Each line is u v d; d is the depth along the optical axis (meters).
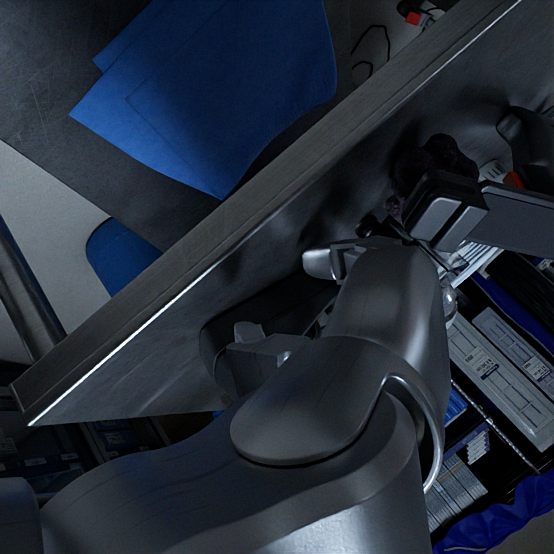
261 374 0.183
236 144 0.841
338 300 0.165
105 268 1.323
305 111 0.874
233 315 0.295
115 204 0.757
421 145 0.302
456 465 2.594
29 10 0.460
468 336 2.700
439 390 0.162
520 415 2.530
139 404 0.321
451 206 0.245
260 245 0.252
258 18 0.654
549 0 0.260
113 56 0.556
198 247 0.240
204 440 0.104
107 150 0.660
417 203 0.254
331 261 0.256
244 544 0.072
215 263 0.235
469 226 0.252
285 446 0.089
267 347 0.185
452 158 0.271
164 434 2.294
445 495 2.587
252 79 0.741
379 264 0.173
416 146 0.297
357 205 0.308
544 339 2.431
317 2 0.705
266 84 0.772
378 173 0.288
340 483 0.081
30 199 1.127
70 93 0.556
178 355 0.298
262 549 0.073
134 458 0.094
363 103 0.243
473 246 0.696
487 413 2.788
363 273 0.170
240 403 0.119
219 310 0.286
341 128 0.241
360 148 0.243
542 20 0.276
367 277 0.166
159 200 0.825
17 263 0.285
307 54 0.778
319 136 0.243
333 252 0.254
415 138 0.285
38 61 0.503
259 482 0.085
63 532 0.076
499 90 0.322
